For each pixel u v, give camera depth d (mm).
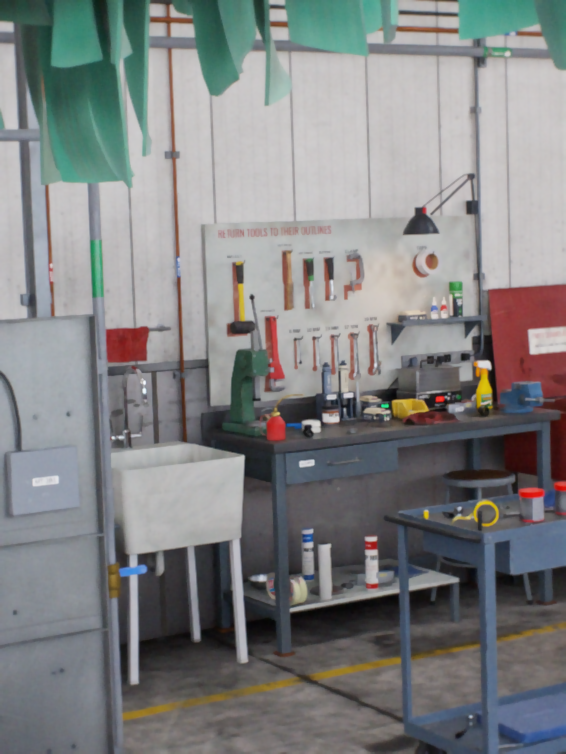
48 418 3578
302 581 6752
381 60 7453
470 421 7069
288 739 5635
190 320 7030
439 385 7442
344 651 6743
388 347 7542
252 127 7125
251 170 7137
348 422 7160
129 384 6899
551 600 7432
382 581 7101
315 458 6694
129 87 2031
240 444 6797
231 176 7087
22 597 3575
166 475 6343
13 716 3583
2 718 3558
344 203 7401
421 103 7585
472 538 4759
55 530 3600
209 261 7021
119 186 6812
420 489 7735
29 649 3592
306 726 5772
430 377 7412
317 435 6772
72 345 3596
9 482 3522
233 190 7097
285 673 6448
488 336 7883
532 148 7948
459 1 1446
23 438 3550
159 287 6942
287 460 6624
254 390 6865
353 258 7387
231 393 7001
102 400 3669
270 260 7180
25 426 3551
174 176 6907
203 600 7159
